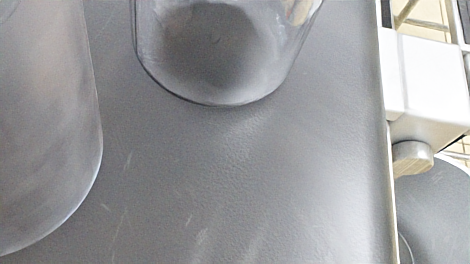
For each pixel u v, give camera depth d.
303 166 0.152
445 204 0.828
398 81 0.247
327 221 0.144
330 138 0.160
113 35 0.163
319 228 0.142
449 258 0.834
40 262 0.123
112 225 0.131
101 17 0.166
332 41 0.184
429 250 0.888
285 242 0.138
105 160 0.140
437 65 0.257
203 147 0.148
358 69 0.179
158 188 0.138
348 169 0.155
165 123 0.149
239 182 0.144
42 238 0.126
